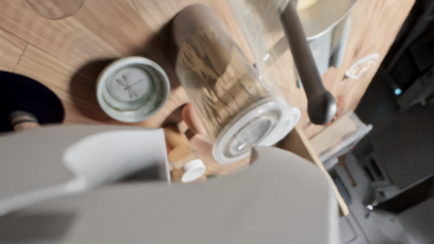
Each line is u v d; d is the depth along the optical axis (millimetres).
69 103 253
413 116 2576
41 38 188
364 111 2695
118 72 244
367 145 2946
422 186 3642
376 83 2594
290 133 730
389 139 2697
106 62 236
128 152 69
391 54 2490
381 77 2567
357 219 4875
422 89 2000
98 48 220
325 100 119
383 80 2569
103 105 256
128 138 67
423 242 2736
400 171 2750
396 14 450
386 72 2372
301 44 130
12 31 175
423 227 2695
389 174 2804
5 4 160
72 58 215
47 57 203
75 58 216
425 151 2629
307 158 722
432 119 2535
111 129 65
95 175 54
